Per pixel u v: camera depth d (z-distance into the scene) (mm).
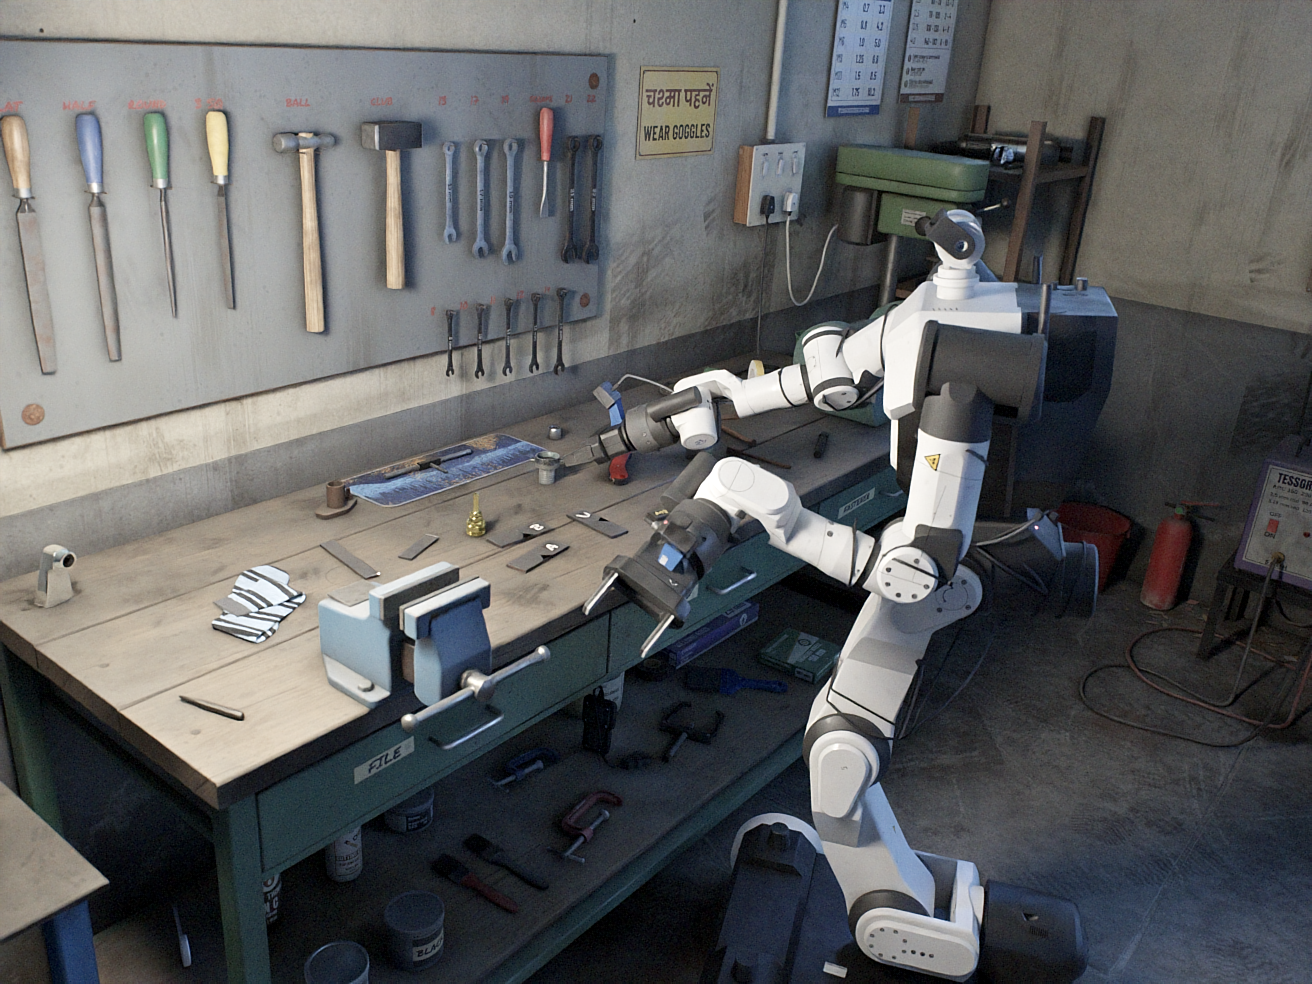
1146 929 2414
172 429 1891
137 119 1680
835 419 2687
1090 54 3624
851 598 3378
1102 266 3773
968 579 1685
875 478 2548
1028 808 2768
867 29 3202
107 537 1856
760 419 2651
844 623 3190
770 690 2836
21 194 1563
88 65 1605
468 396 2406
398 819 2252
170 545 1862
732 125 2855
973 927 1918
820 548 1528
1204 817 2785
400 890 2124
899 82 3447
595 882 2179
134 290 1751
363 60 1950
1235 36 3364
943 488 1456
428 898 1987
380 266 2104
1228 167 3466
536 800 2391
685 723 2688
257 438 2026
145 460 1869
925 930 1920
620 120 2527
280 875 1994
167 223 1741
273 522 1968
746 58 2820
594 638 1865
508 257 2352
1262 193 3427
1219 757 3022
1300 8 3246
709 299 2995
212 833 1505
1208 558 3808
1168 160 3564
